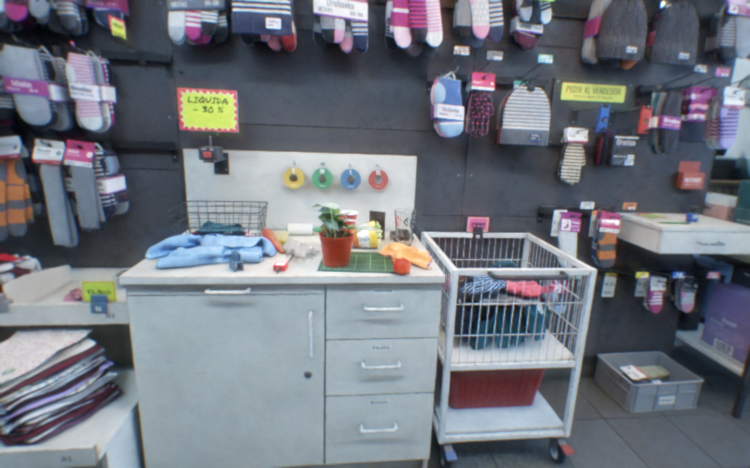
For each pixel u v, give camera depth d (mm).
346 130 1741
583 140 1790
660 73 1837
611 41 1622
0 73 1429
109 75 1533
